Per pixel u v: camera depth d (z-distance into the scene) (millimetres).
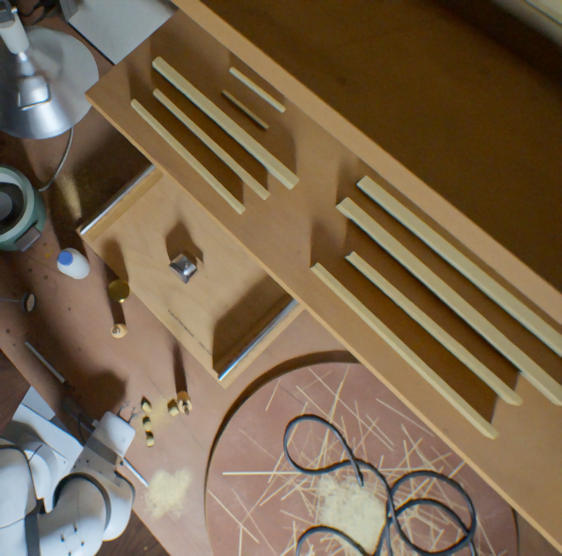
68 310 974
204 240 968
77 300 978
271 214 553
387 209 537
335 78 233
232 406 904
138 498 878
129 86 609
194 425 901
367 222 530
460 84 227
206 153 578
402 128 224
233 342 915
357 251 535
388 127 225
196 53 613
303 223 548
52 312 976
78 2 1008
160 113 597
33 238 911
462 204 213
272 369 914
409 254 518
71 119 832
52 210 1030
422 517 816
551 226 208
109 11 914
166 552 1639
